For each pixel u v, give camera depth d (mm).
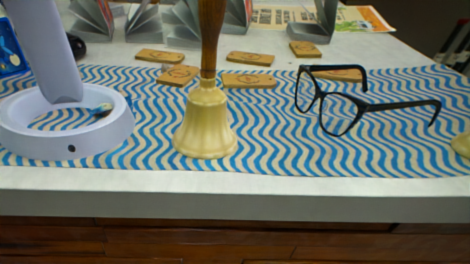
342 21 716
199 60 531
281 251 377
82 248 377
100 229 344
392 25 2233
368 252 379
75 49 495
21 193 279
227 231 341
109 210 296
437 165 312
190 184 284
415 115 389
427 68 497
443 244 361
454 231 340
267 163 310
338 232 343
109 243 367
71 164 301
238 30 643
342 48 584
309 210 294
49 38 306
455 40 2327
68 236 356
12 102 338
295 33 598
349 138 349
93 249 379
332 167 307
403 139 348
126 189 277
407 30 2260
